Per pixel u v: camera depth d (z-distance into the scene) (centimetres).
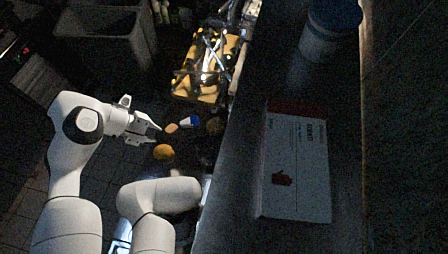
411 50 44.0
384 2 59.5
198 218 99.5
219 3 162.9
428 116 35.9
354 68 59.8
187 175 107.5
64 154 54.2
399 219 36.8
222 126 114.8
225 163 46.5
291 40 63.0
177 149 112.9
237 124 50.6
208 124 115.3
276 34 63.7
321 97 55.0
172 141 114.6
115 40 145.5
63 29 147.9
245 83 55.6
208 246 39.7
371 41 61.9
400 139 41.2
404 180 37.8
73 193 53.8
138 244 53.6
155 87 205.0
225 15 157.6
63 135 51.7
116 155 197.0
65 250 36.9
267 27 64.7
